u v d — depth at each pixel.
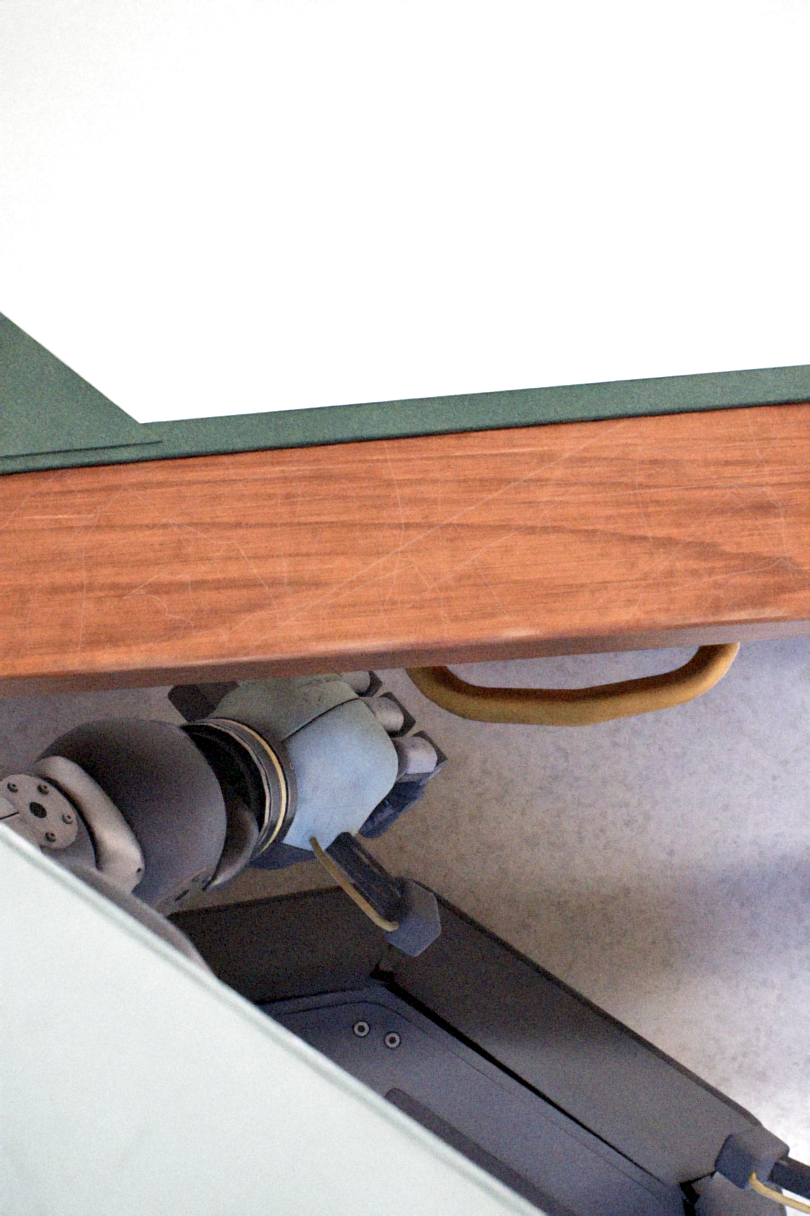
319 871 1.346
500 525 0.618
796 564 0.615
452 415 0.622
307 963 1.090
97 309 0.630
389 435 0.621
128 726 0.830
